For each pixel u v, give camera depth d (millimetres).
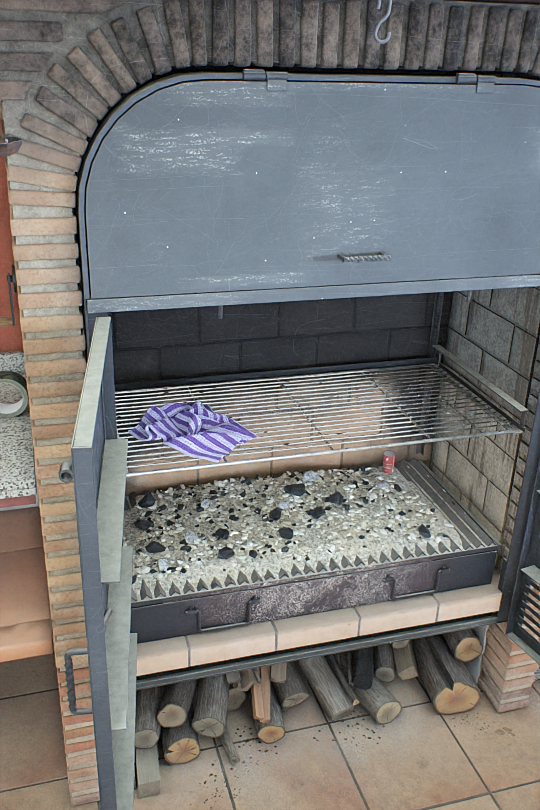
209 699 2147
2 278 2064
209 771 2113
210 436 1805
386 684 2415
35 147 1351
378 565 2022
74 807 2004
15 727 2227
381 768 2136
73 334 1509
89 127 1361
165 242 1461
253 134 1426
